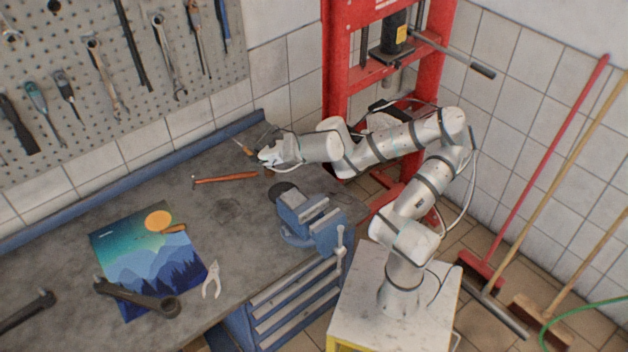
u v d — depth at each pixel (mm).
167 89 1751
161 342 1454
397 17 1831
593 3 1755
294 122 2371
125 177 1848
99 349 1442
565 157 2159
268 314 1849
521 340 2340
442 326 1675
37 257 1674
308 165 1958
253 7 1818
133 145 1820
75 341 1461
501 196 2594
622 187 2011
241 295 1558
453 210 2903
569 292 2513
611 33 1755
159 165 1910
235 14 1783
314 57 2194
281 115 2275
